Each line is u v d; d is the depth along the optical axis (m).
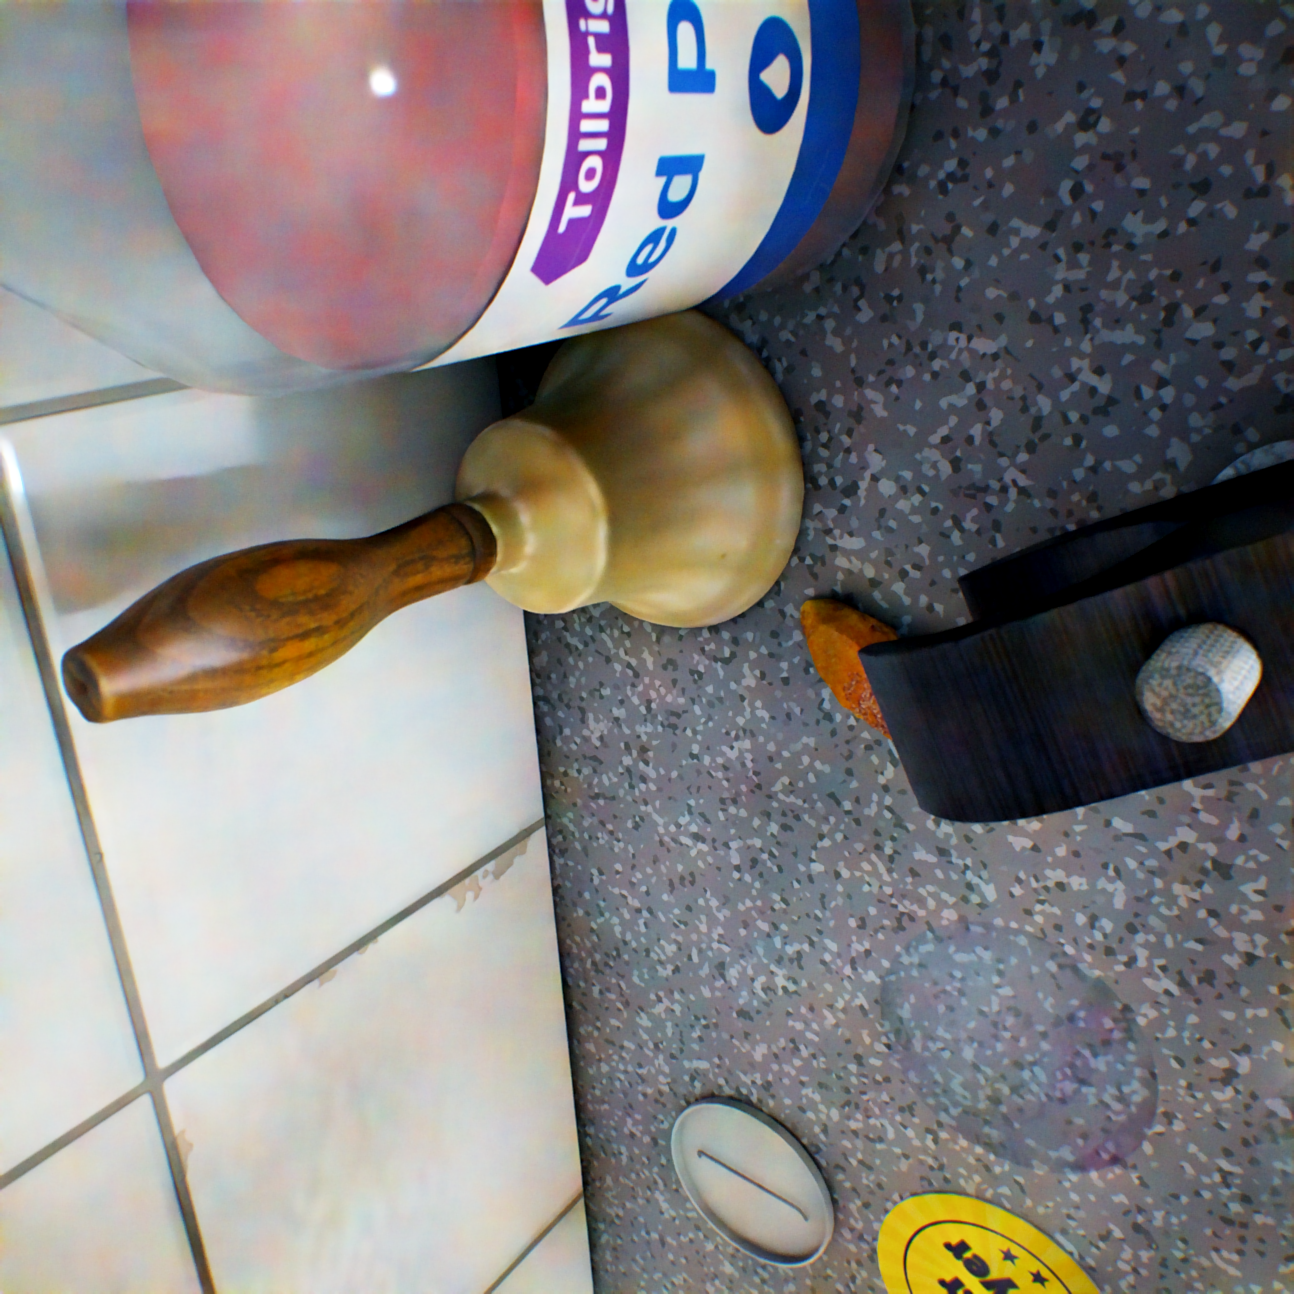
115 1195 0.272
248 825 0.284
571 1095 0.413
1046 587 0.224
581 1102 0.417
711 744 0.326
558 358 0.304
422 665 0.321
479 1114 0.374
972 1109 0.312
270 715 0.284
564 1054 0.406
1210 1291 0.287
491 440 0.263
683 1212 0.402
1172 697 0.154
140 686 0.189
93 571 0.243
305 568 0.210
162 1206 0.283
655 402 0.271
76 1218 0.265
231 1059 0.292
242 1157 0.300
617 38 0.160
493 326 0.178
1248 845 0.246
